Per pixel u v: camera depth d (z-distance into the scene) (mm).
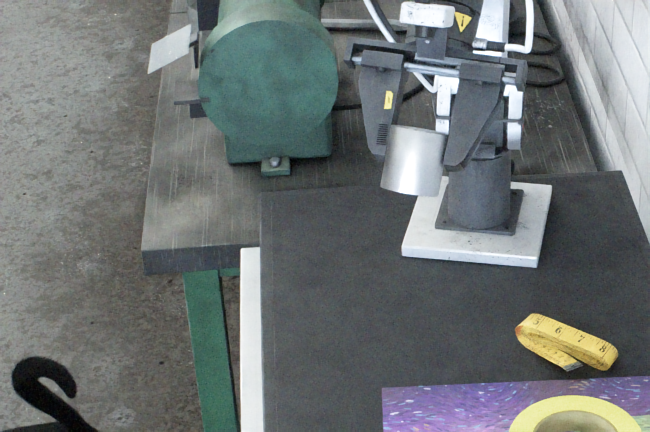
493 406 1467
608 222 1736
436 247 1652
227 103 1883
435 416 1450
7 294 3158
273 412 1448
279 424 1431
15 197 3461
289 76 1876
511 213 1706
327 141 2058
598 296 1623
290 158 2063
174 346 3054
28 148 3640
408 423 1440
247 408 1529
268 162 2043
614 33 2059
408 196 1756
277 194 1750
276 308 1573
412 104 2207
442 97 1597
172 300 3176
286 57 1860
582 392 1492
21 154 3616
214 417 2134
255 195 1994
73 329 3077
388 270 1638
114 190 3503
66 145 3657
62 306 3136
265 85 1876
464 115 1213
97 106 3818
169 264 1903
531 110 2211
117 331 3081
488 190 1651
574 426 1442
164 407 2903
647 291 1636
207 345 2054
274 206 1725
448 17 1154
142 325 3102
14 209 3420
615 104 2088
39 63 3999
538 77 2292
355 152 2093
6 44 4088
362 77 1219
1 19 4216
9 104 3813
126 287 3203
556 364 1529
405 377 1498
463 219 1675
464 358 1527
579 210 1752
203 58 1847
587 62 2271
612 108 2110
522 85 1221
